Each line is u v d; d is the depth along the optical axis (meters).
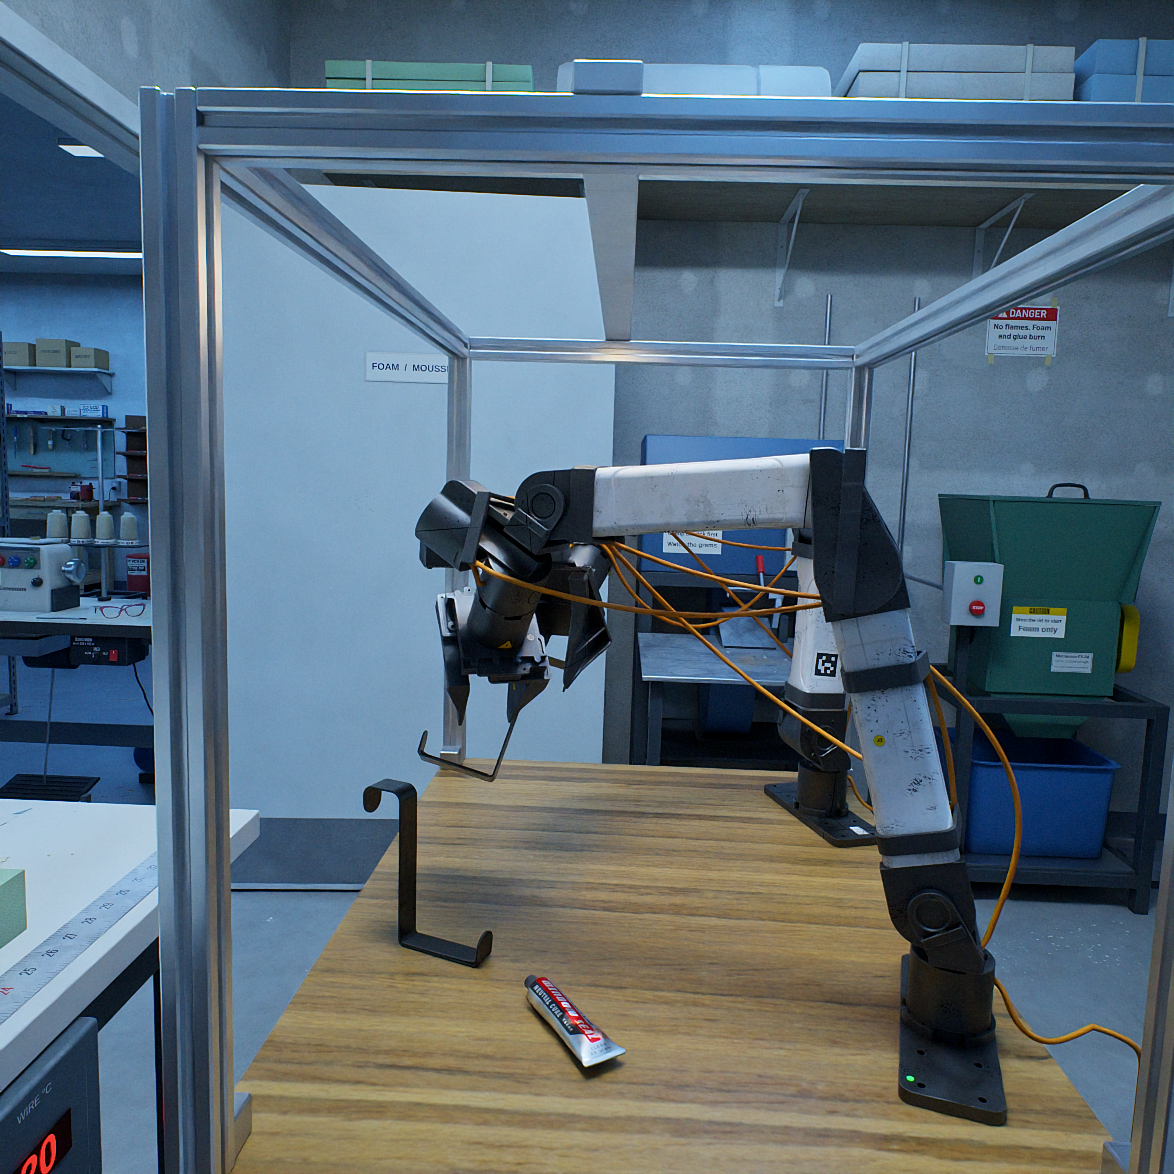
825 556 0.667
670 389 3.178
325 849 2.662
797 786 1.177
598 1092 0.636
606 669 3.300
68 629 2.764
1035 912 2.700
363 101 0.457
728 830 1.121
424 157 0.467
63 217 6.535
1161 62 2.619
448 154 0.462
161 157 0.466
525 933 0.854
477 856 1.022
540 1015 0.725
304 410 2.515
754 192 2.784
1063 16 2.996
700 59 3.051
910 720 0.680
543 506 0.739
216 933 0.521
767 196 2.819
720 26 3.037
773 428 3.181
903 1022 0.713
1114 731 3.260
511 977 0.778
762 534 2.637
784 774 1.343
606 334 1.219
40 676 5.247
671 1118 0.613
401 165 0.481
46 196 6.027
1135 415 3.133
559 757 2.668
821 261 3.111
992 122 0.448
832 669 1.131
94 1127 0.664
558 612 1.019
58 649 2.973
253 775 2.626
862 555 0.658
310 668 2.599
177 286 0.478
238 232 2.451
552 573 0.980
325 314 2.488
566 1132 0.597
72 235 7.049
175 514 0.492
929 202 2.828
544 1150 0.580
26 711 4.511
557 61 3.067
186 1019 0.526
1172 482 3.154
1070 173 0.465
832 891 0.962
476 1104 0.620
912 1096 0.632
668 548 2.651
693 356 1.265
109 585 8.677
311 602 2.577
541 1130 0.598
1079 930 2.598
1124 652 2.769
